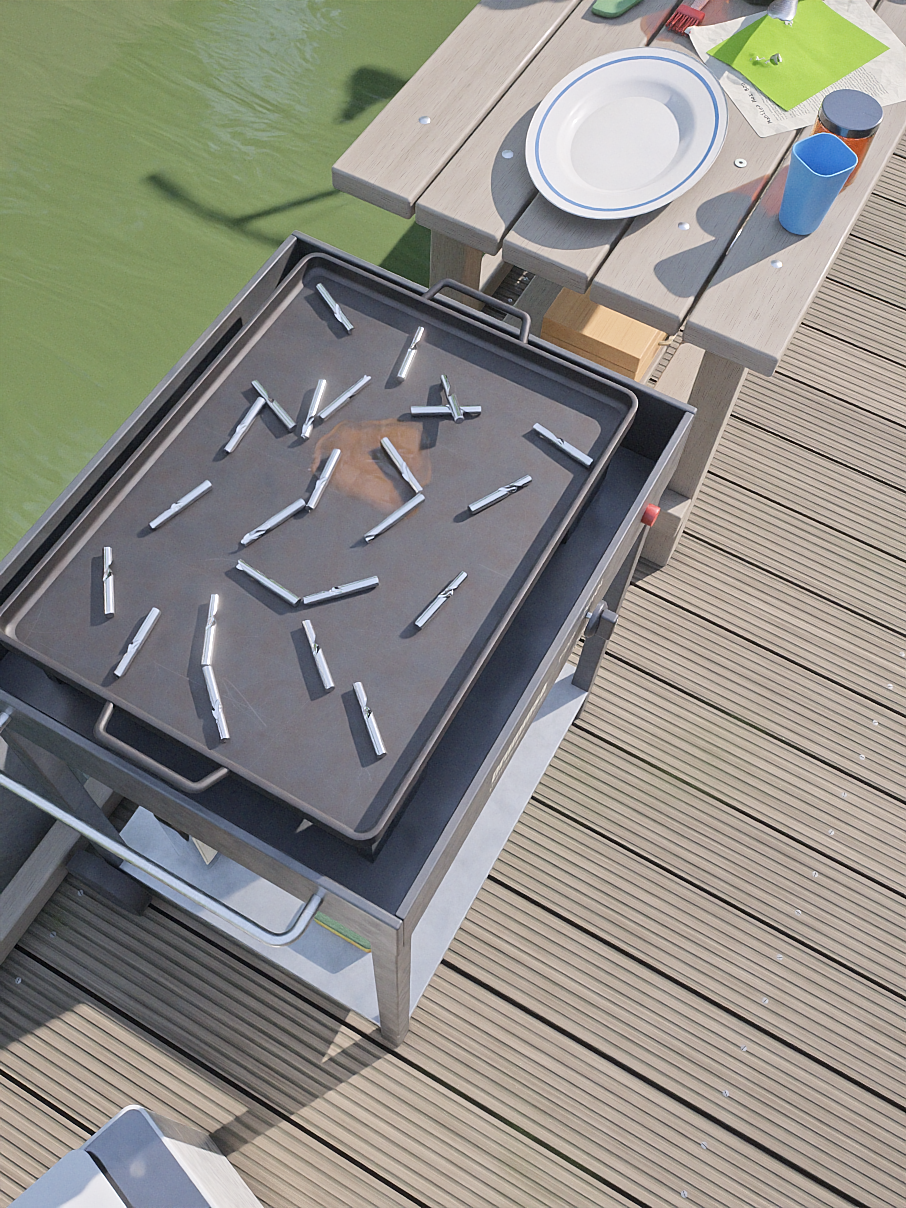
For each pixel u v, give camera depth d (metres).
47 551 1.112
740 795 1.801
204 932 1.672
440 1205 1.514
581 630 1.145
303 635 1.029
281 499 1.098
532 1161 1.542
